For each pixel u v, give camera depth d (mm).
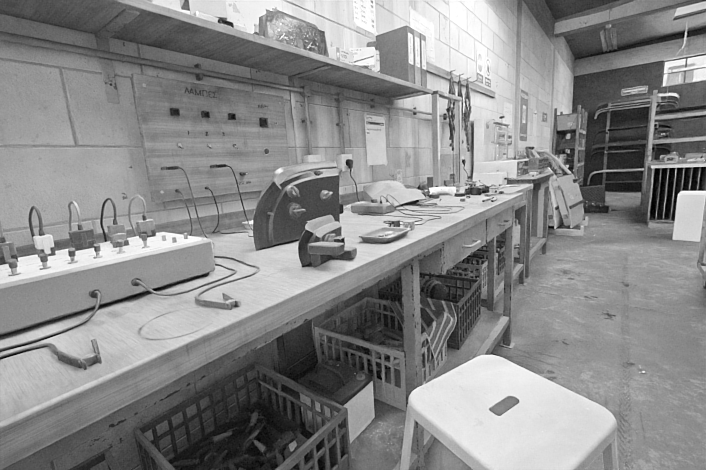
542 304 2543
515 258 3132
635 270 3124
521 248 2894
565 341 2026
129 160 1020
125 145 1010
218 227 1242
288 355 1583
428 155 2595
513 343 2031
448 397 661
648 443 1292
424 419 619
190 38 1000
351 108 1830
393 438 1155
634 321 2207
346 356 1535
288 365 1587
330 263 730
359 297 2002
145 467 951
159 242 685
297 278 644
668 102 8050
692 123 7996
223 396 1140
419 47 1912
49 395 334
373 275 744
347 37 1765
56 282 502
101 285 547
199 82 1171
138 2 801
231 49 1109
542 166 4007
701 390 1552
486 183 2873
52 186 885
